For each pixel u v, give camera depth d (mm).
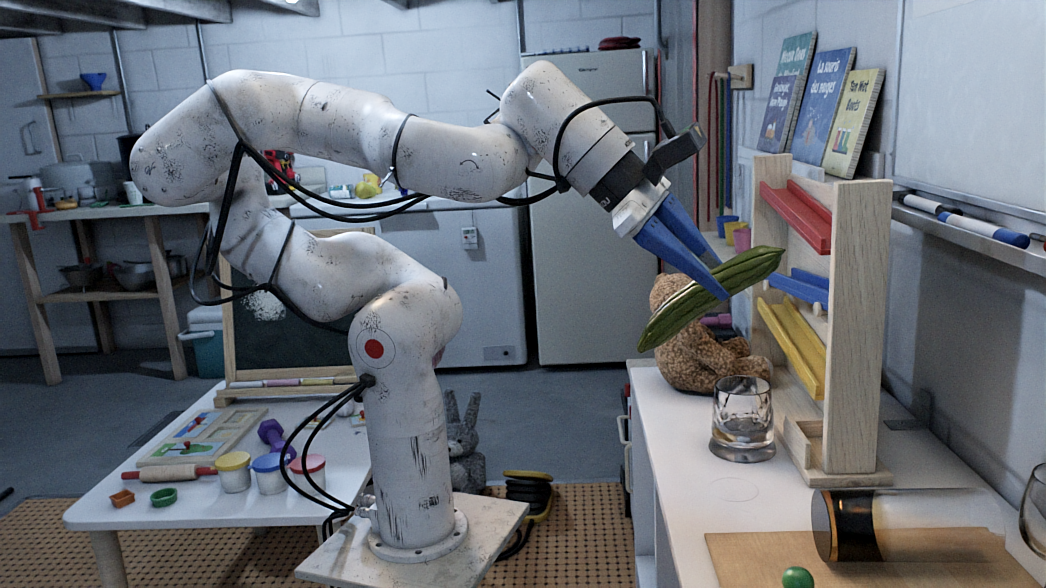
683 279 1186
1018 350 834
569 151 743
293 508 1489
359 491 1550
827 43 1388
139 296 3648
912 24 1017
